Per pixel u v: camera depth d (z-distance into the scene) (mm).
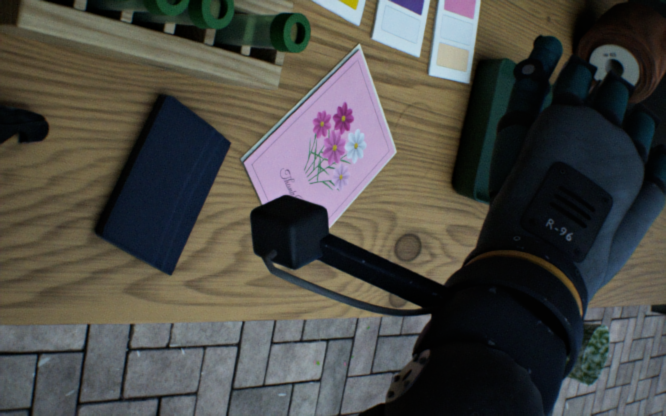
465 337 363
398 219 824
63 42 501
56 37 475
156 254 603
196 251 641
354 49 735
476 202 925
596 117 441
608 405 3911
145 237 594
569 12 1019
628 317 3917
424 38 809
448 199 883
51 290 552
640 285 1348
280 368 2149
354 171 760
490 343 365
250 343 2054
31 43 512
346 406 2382
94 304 580
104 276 582
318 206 378
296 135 698
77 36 478
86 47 510
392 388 357
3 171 513
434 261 882
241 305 686
